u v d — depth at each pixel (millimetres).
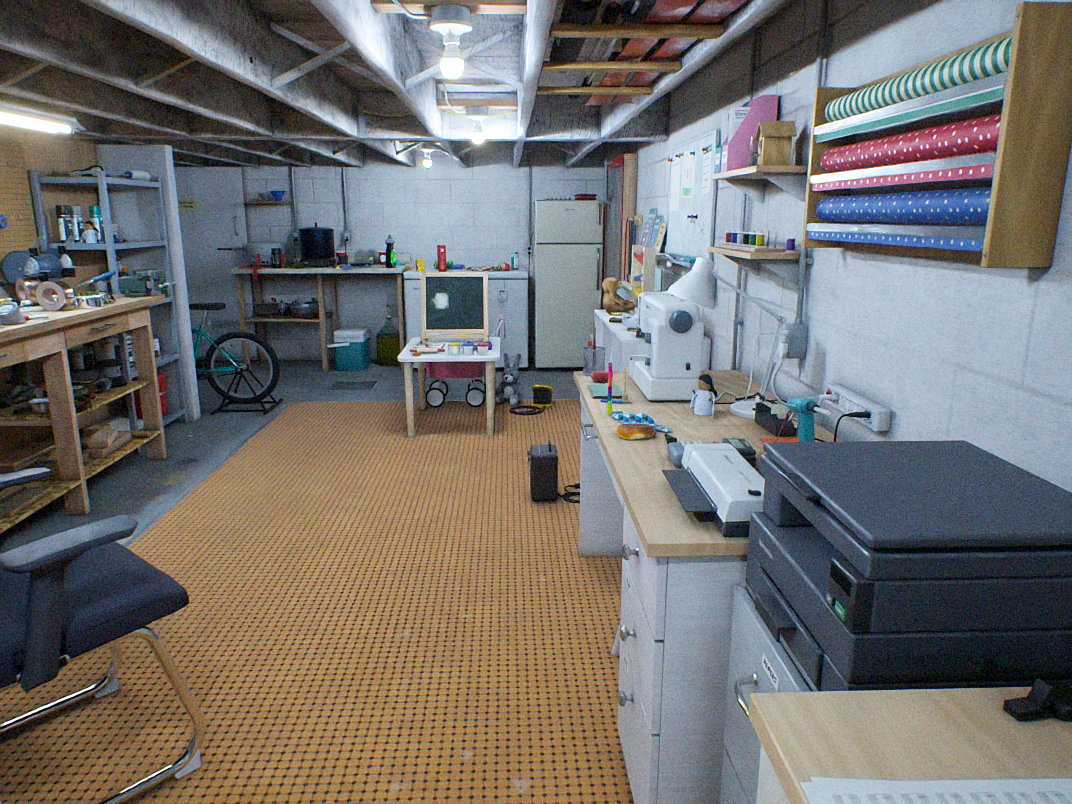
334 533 3233
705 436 2022
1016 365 1359
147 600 1701
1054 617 925
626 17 1717
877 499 1014
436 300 5091
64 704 2064
